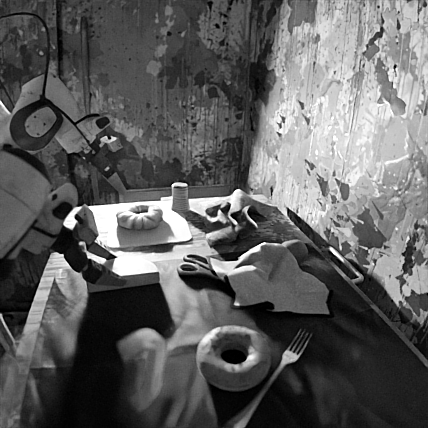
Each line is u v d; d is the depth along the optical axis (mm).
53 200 429
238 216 790
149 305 504
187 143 1304
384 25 499
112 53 1055
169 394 351
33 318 445
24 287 1333
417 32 428
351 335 452
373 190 607
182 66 1152
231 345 410
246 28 1146
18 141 482
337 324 476
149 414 322
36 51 930
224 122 1307
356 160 652
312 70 776
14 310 1424
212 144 1338
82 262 451
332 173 747
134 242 686
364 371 385
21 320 1327
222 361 371
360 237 660
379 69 540
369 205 623
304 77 820
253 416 327
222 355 416
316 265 638
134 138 1229
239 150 1386
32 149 507
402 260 537
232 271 554
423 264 485
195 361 403
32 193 327
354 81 621
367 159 616
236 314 496
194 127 1281
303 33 788
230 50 1172
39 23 888
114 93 1126
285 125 967
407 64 468
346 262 661
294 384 371
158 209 781
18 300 1353
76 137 584
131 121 1195
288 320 486
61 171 1158
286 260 590
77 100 1094
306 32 773
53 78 528
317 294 526
